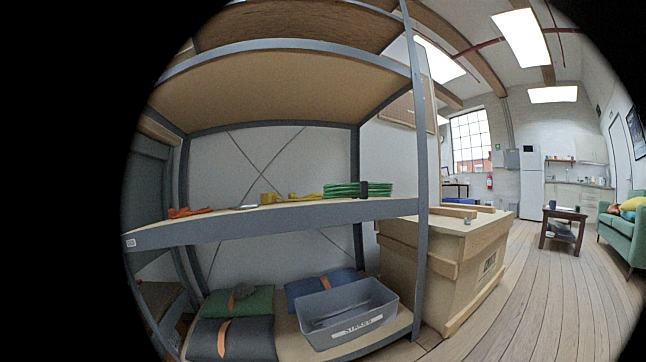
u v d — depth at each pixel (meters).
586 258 0.606
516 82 2.067
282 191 0.564
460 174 4.477
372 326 0.388
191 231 0.107
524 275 0.747
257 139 0.454
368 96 0.439
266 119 0.437
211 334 0.141
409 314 0.471
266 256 0.544
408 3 0.613
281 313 0.412
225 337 0.174
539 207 2.194
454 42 1.339
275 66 0.188
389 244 0.634
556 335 0.238
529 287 0.614
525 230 1.796
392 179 0.877
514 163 2.937
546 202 2.118
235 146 0.397
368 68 0.289
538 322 0.358
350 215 0.276
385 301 0.499
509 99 2.550
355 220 0.283
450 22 0.987
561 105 1.384
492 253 0.561
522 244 1.285
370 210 0.298
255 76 0.187
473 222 0.451
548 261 0.820
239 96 0.227
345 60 0.245
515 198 3.143
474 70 2.232
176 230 0.082
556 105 1.508
